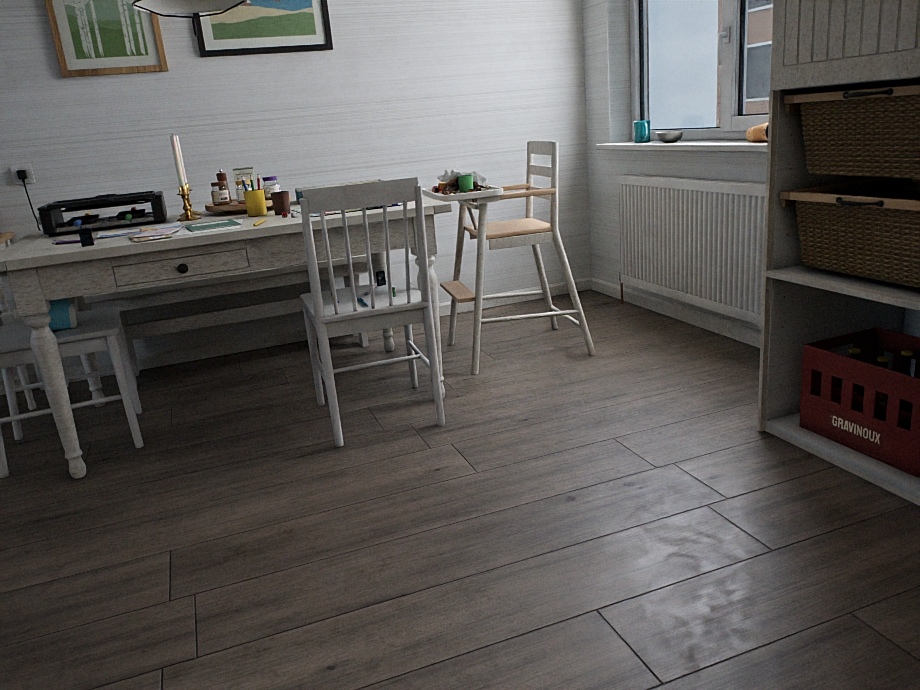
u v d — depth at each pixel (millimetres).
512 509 2036
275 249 2510
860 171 1911
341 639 1579
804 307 2290
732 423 2444
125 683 1508
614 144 3798
